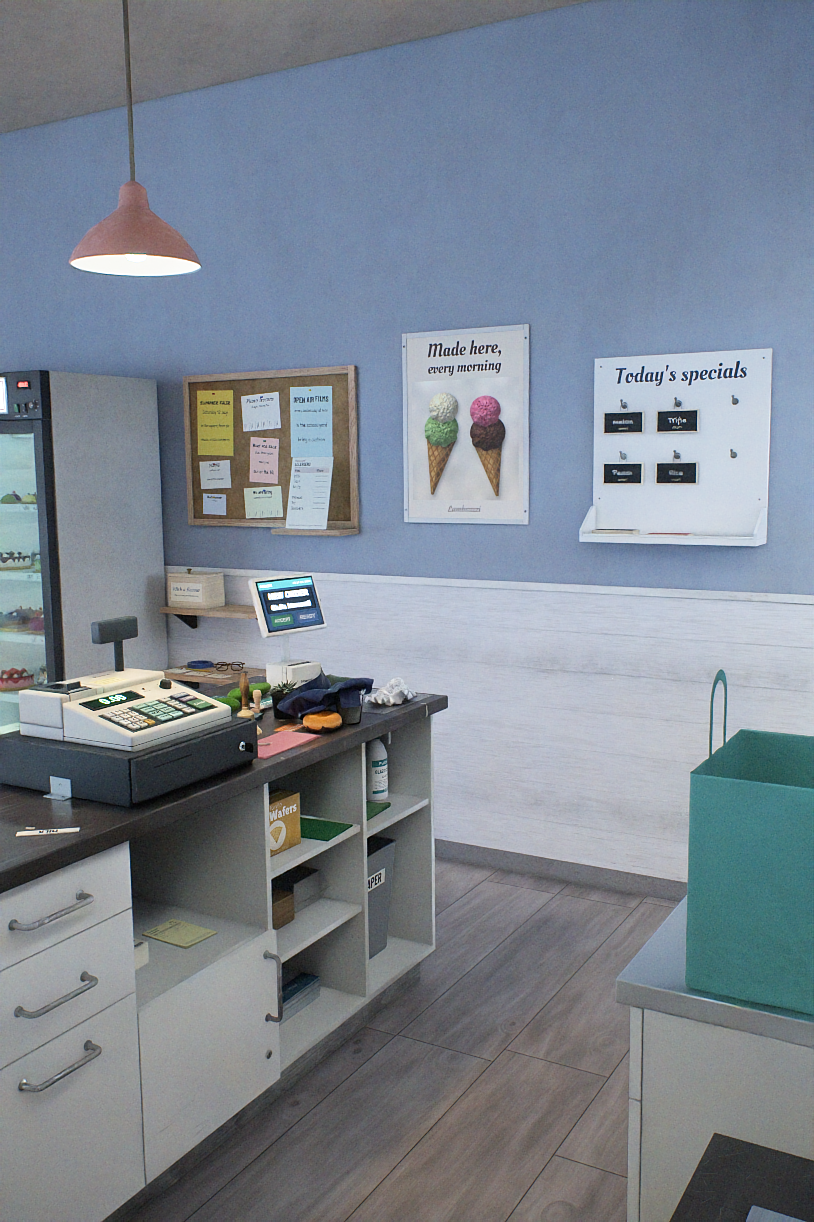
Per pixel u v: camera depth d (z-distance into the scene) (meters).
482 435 4.299
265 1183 2.545
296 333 4.671
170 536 5.148
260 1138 2.716
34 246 5.348
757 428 3.782
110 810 2.289
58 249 5.274
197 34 4.162
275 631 3.375
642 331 3.951
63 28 4.090
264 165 4.648
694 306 3.851
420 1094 2.897
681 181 3.822
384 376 4.489
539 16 3.996
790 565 3.799
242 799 2.714
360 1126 2.760
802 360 3.700
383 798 3.411
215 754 2.498
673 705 4.056
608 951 3.729
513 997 3.416
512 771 4.414
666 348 3.917
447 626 4.479
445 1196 2.493
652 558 4.034
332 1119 2.791
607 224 3.966
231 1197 2.498
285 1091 2.918
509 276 4.173
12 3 3.865
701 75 3.747
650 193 3.879
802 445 3.732
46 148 5.234
